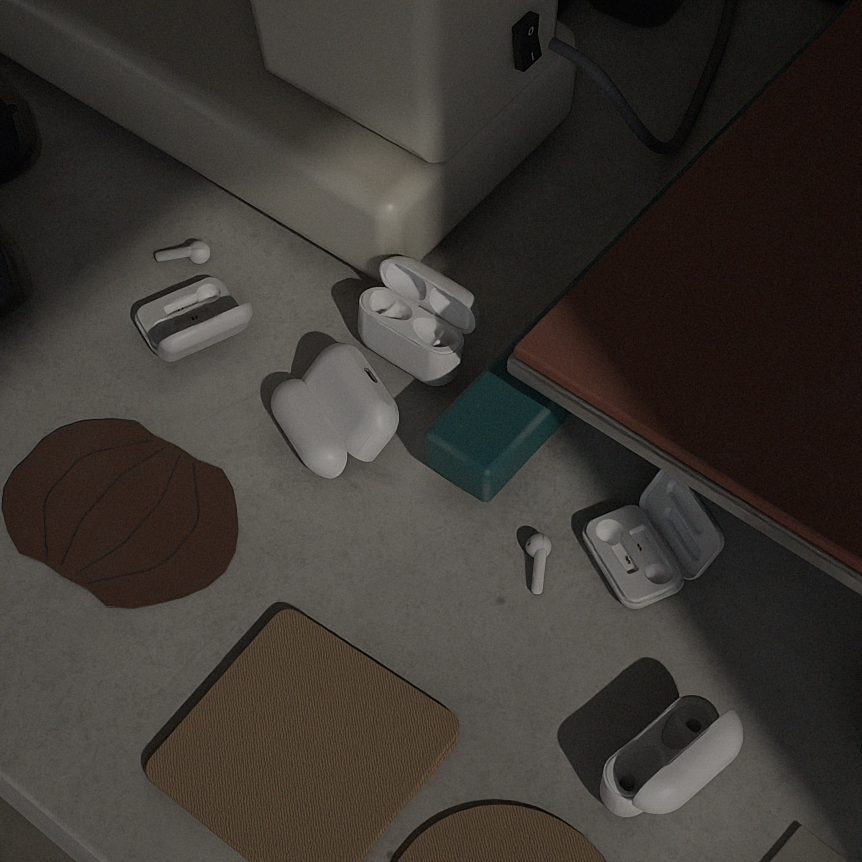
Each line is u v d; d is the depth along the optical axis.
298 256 0.915
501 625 0.787
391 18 0.785
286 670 0.765
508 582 0.800
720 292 0.776
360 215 0.853
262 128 0.871
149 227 0.927
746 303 0.773
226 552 0.807
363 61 0.822
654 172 0.948
